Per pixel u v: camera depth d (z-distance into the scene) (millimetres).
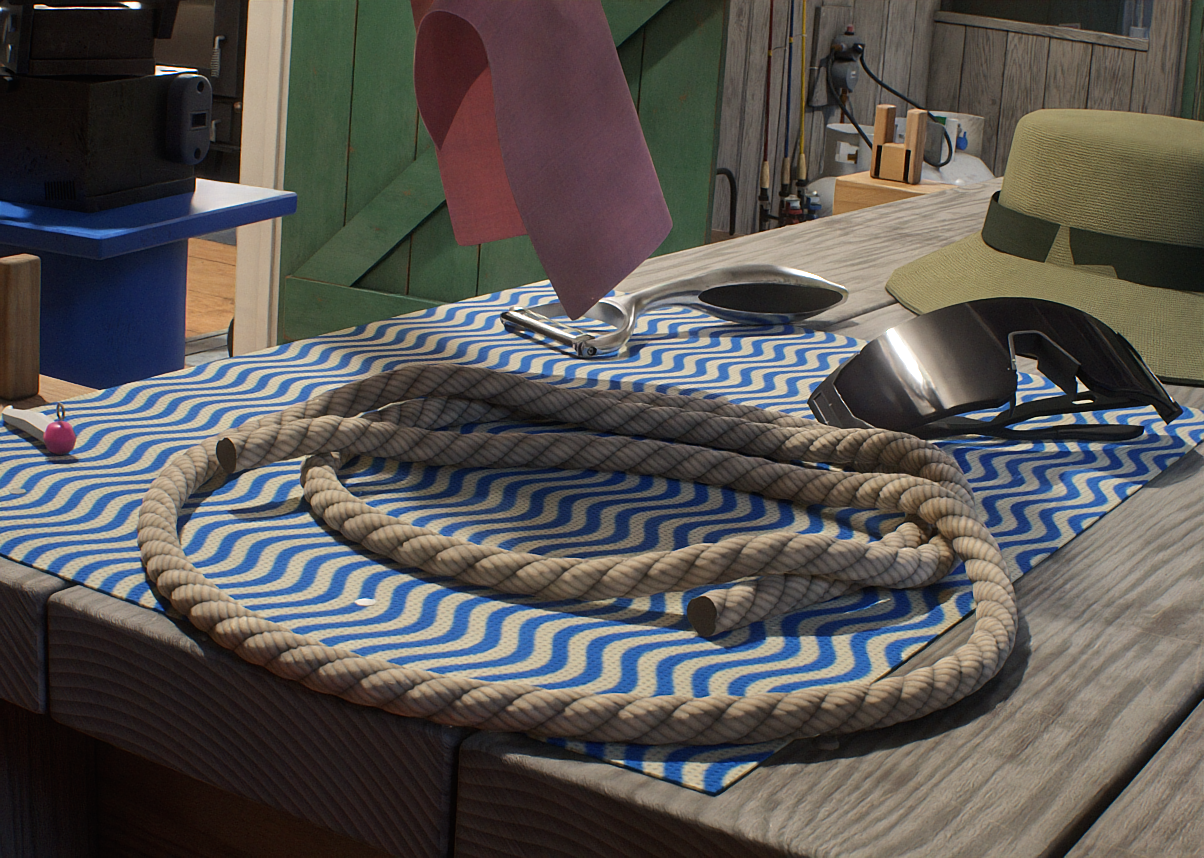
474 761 478
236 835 653
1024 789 474
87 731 548
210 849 661
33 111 1024
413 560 582
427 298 3739
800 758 483
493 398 729
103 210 1032
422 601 563
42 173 1029
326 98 3747
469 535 620
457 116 803
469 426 736
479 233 819
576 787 464
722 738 480
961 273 994
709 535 638
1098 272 940
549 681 516
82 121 1012
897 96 6238
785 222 5227
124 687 536
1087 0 6601
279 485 653
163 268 1060
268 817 643
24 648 554
